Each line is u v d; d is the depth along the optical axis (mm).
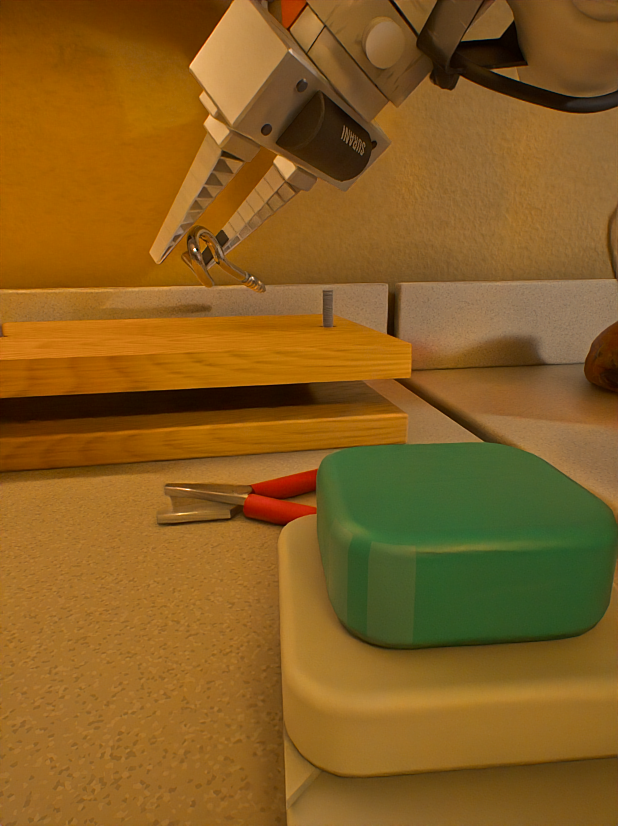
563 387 431
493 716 83
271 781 105
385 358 284
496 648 92
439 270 519
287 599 107
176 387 268
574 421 340
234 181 471
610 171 518
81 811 100
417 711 82
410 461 116
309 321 403
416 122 480
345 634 96
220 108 263
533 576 86
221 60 259
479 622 88
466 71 262
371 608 87
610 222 532
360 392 344
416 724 82
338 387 359
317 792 86
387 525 88
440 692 83
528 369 505
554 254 532
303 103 275
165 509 212
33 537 201
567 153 507
